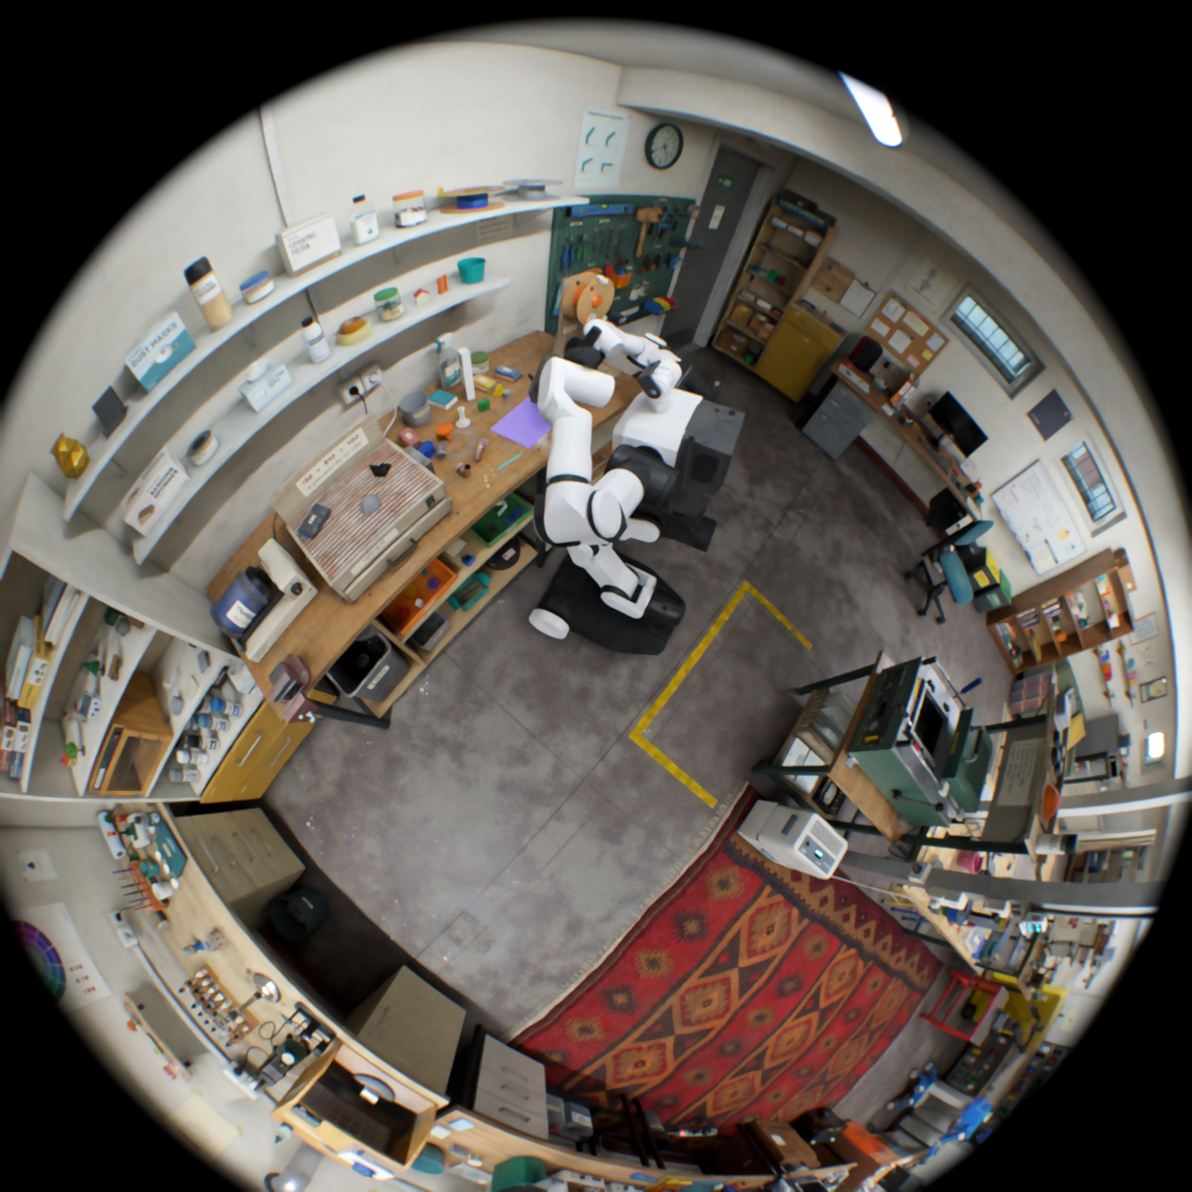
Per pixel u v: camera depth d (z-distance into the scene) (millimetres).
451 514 1083
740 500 2342
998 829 714
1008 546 2015
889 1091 1138
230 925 760
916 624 2323
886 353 1865
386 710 1635
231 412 637
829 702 1702
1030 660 2204
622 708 1908
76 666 466
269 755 1391
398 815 1650
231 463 769
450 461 1134
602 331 811
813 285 1812
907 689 1097
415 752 1739
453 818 1683
